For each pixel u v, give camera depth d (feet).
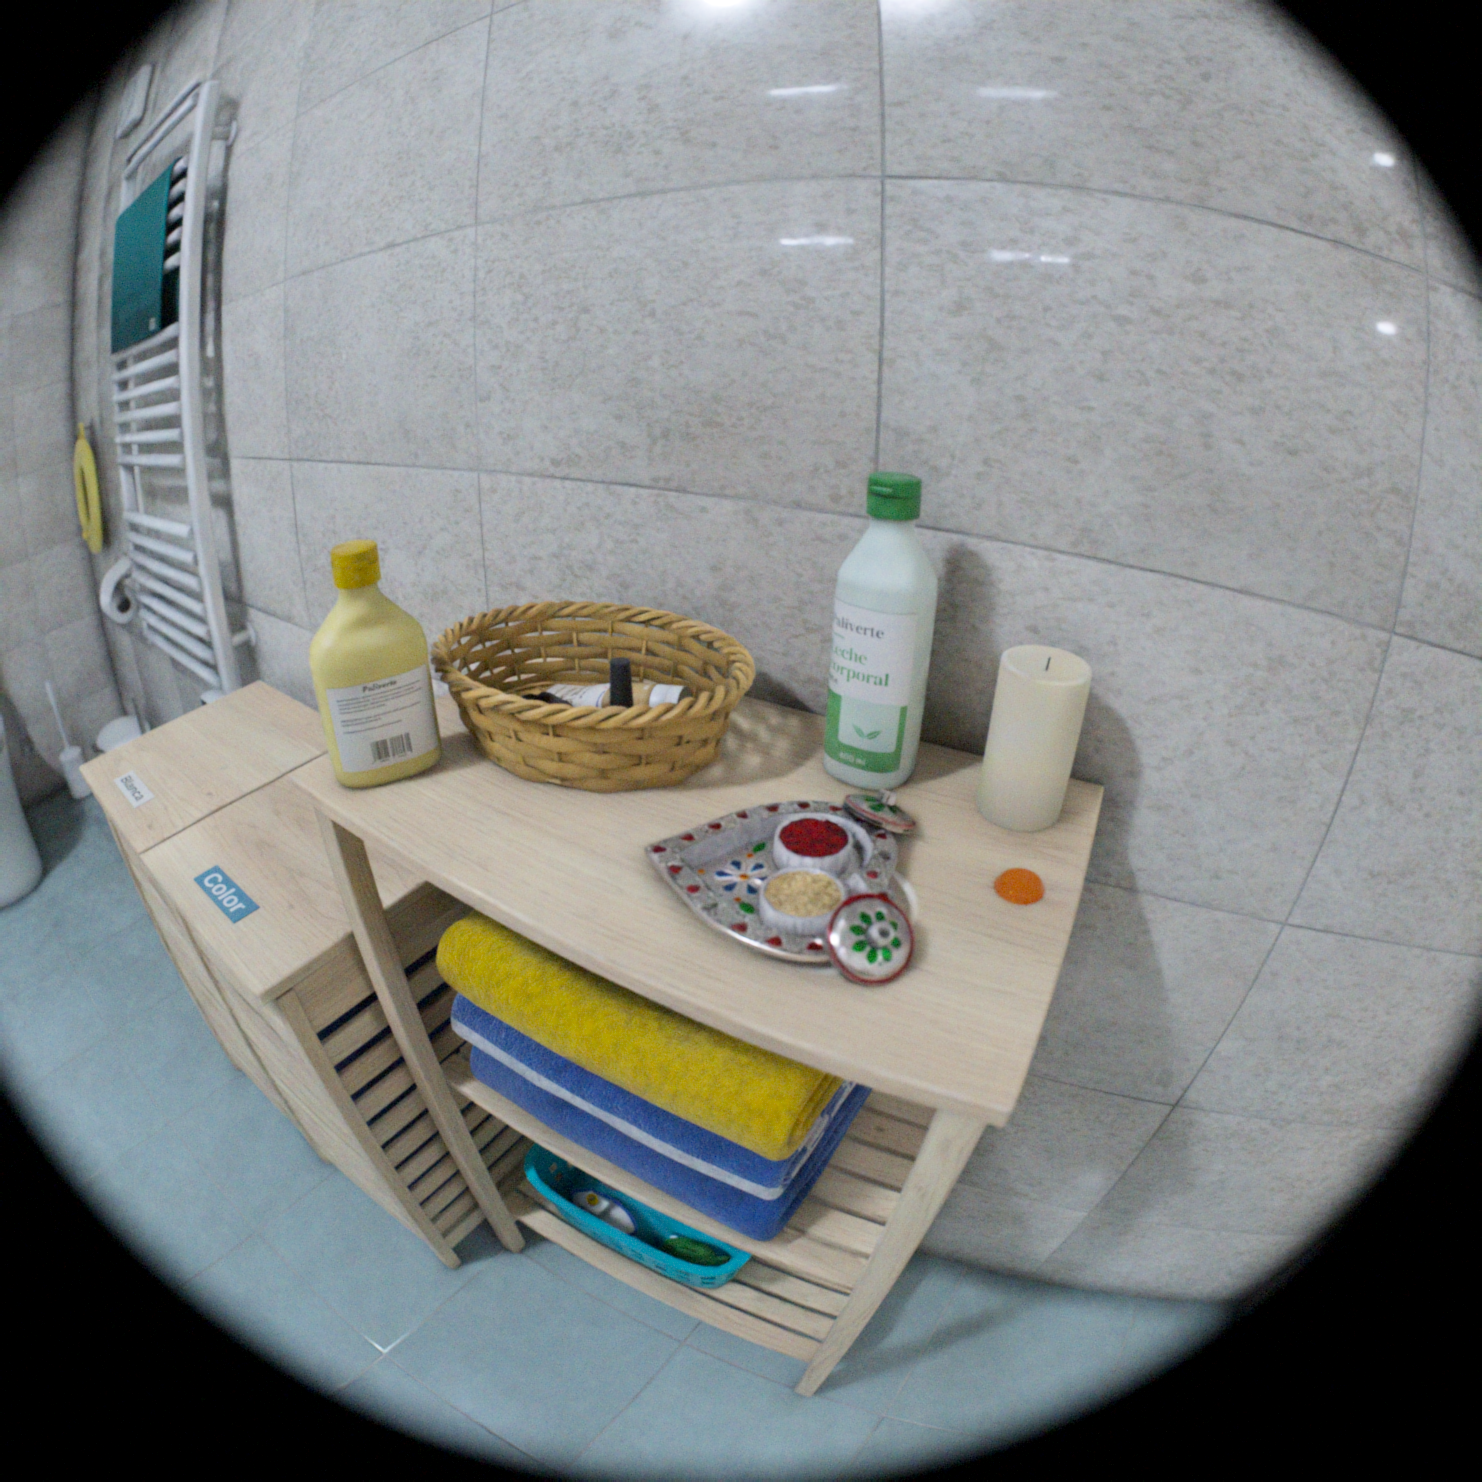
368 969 1.933
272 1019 1.984
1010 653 1.548
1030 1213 2.312
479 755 1.820
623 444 2.107
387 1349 1.996
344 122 2.257
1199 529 1.429
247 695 3.346
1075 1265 2.298
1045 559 1.639
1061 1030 1.991
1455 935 1.214
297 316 2.720
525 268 2.073
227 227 2.871
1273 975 1.581
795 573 1.975
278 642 3.576
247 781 2.654
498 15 1.787
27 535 5.051
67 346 4.921
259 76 2.456
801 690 2.079
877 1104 2.185
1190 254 1.232
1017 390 1.545
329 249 2.497
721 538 2.050
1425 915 1.274
